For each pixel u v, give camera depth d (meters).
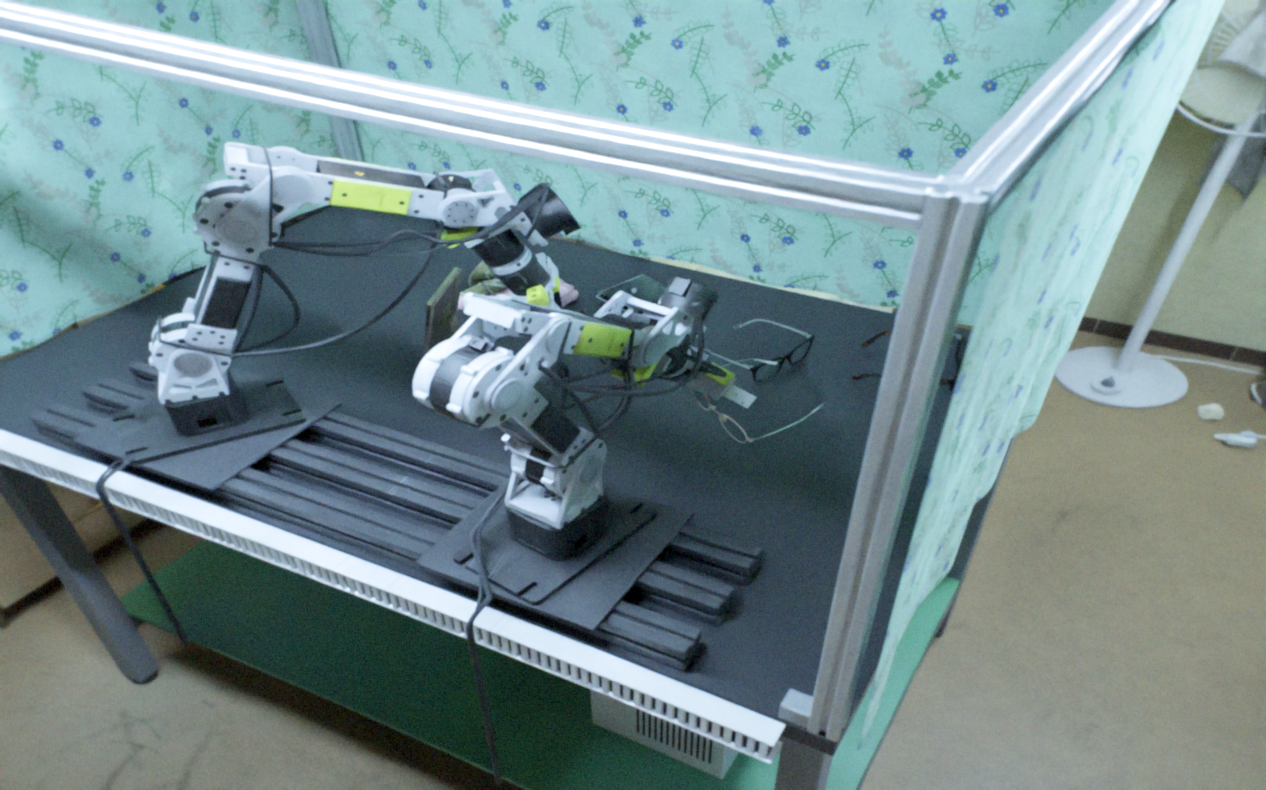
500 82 1.822
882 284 1.729
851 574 0.876
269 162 1.188
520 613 1.205
